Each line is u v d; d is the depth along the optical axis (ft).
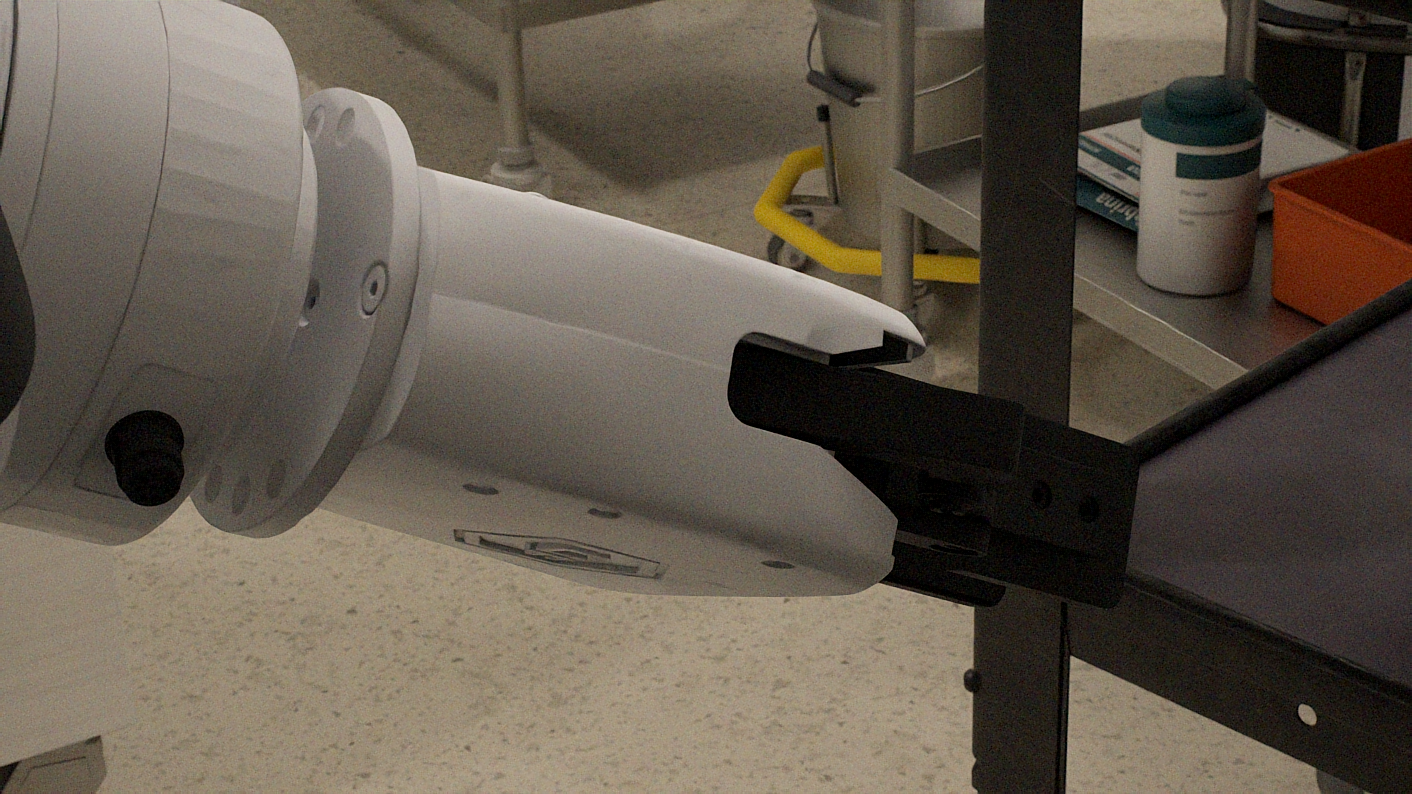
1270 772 7.182
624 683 7.680
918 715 7.483
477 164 11.341
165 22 1.283
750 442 1.390
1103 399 9.186
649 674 7.719
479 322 1.320
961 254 10.329
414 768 7.332
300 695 7.680
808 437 1.429
